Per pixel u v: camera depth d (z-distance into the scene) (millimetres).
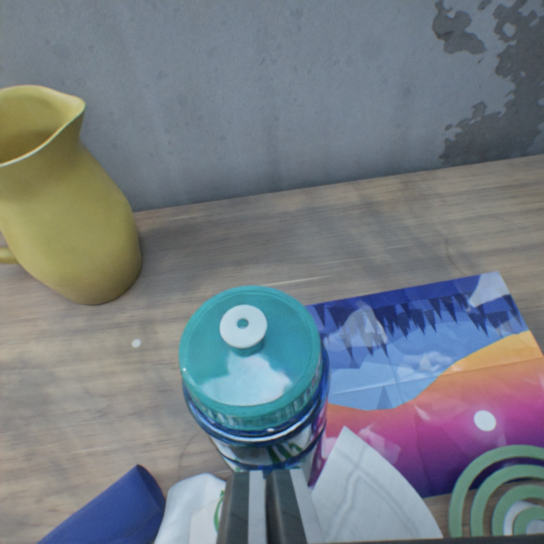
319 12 368
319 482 134
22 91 355
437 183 495
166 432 379
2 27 354
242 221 492
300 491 104
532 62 423
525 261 433
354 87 426
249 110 435
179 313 438
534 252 438
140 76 397
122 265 421
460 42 401
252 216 495
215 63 394
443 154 504
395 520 142
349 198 495
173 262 471
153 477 351
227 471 358
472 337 397
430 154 502
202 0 353
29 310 456
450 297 419
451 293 421
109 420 389
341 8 368
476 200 478
